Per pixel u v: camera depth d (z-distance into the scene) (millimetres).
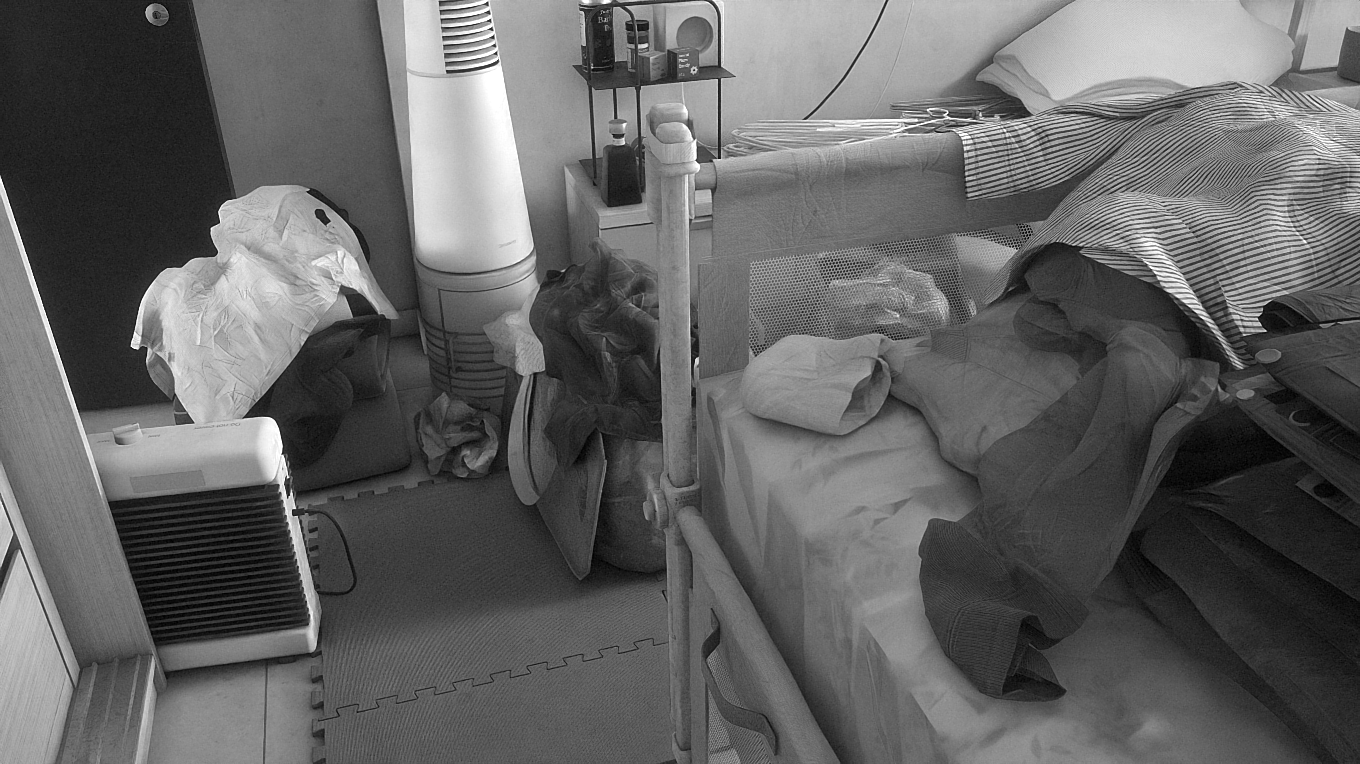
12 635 1464
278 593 1756
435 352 2437
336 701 1738
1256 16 3051
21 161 2277
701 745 1424
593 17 2405
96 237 2375
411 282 2829
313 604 1841
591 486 1908
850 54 2751
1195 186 1147
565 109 2605
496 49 2192
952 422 1110
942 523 910
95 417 2544
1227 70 2650
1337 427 723
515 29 2487
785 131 2626
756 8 2627
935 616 882
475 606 1929
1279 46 2704
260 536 1713
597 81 2397
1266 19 3065
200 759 1654
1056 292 1048
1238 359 951
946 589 893
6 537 1500
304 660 1834
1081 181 1373
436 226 2266
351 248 2290
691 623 1368
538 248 2748
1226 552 795
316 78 2535
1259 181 1046
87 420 2533
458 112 2161
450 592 1963
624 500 1912
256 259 2065
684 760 1503
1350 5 3126
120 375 2533
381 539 2103
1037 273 1074
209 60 2452
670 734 1666
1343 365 748
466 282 2301
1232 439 1007
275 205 2243
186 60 2233
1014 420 1037
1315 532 764
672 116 1164
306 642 1811
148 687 1680
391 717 1707
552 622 1889
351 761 1632
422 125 2189
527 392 2189
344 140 2617
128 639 1713
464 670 1793
